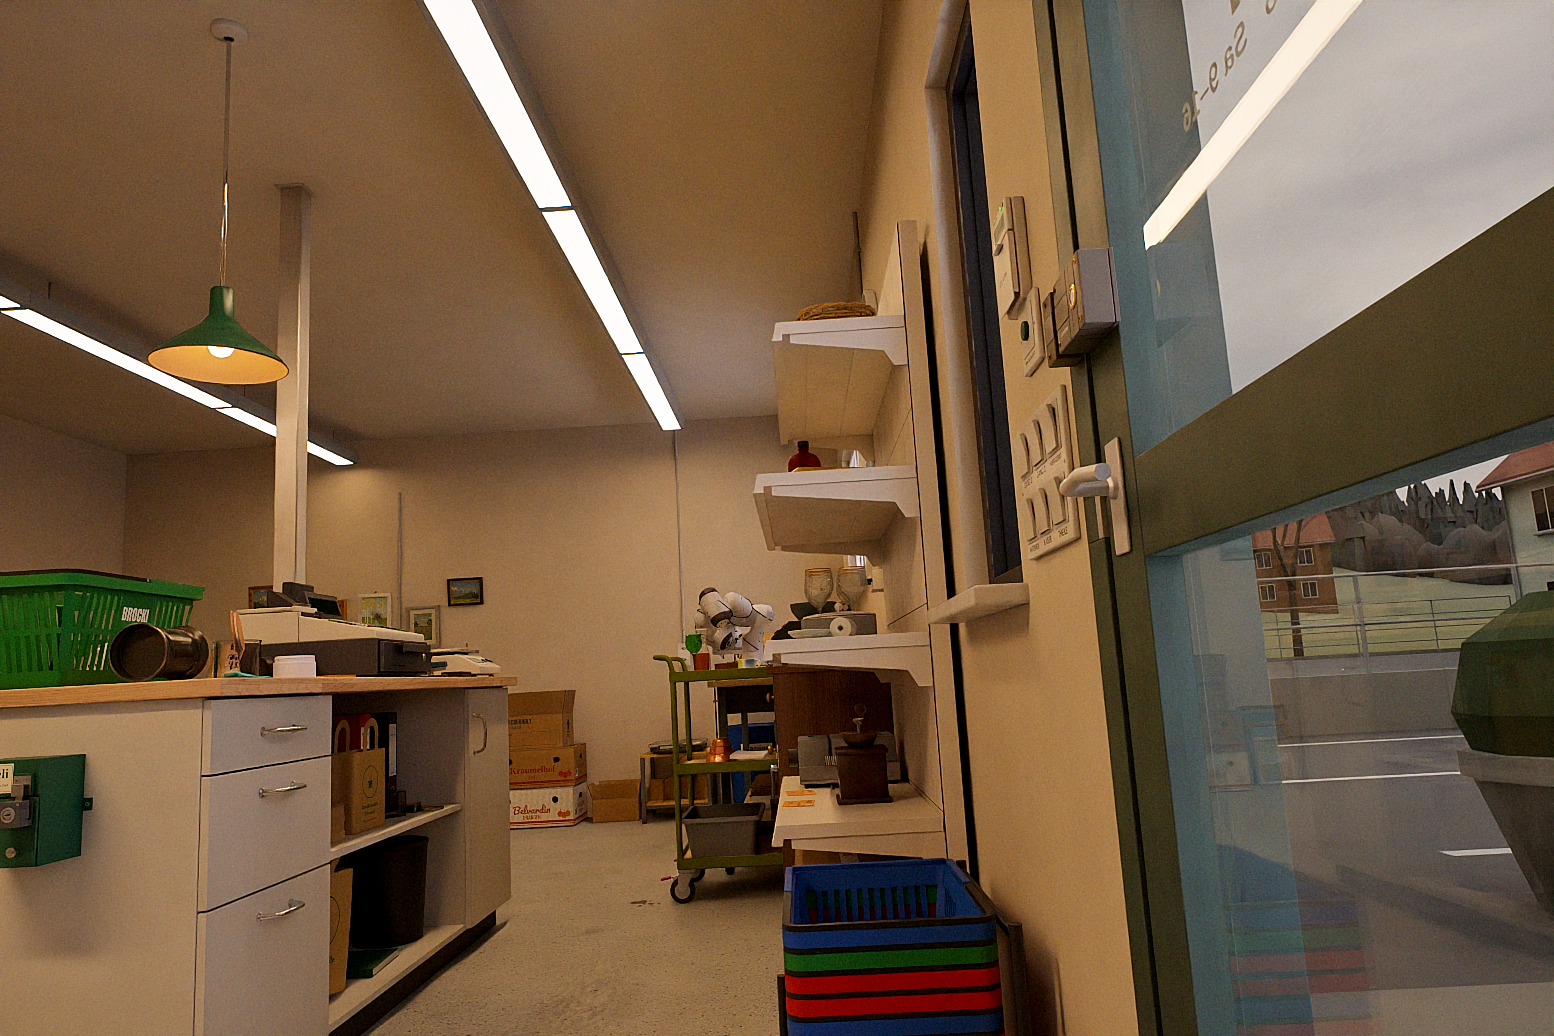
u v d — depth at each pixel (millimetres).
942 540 2117
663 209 3892
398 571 6936
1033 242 1308
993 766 1805
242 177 3484
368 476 7067
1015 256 1330
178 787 1895
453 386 5980
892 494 2139
